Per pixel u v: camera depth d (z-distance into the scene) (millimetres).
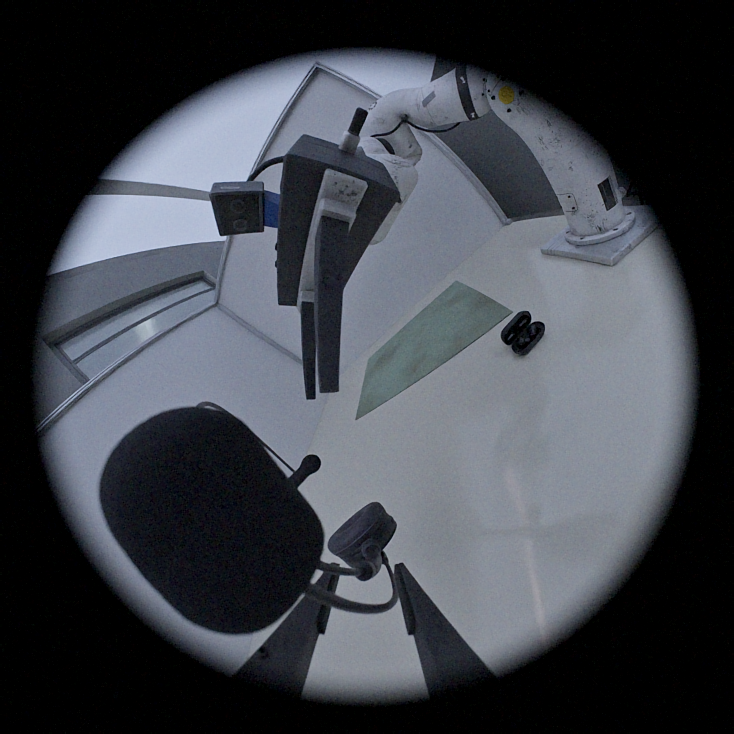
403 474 254
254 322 841
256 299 743
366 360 785
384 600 115
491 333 261
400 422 345
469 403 233
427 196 388
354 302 723
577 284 131
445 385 298
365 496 286
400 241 523
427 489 202
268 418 687
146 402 341
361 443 415
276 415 722
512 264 281
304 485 533
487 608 54
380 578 144
